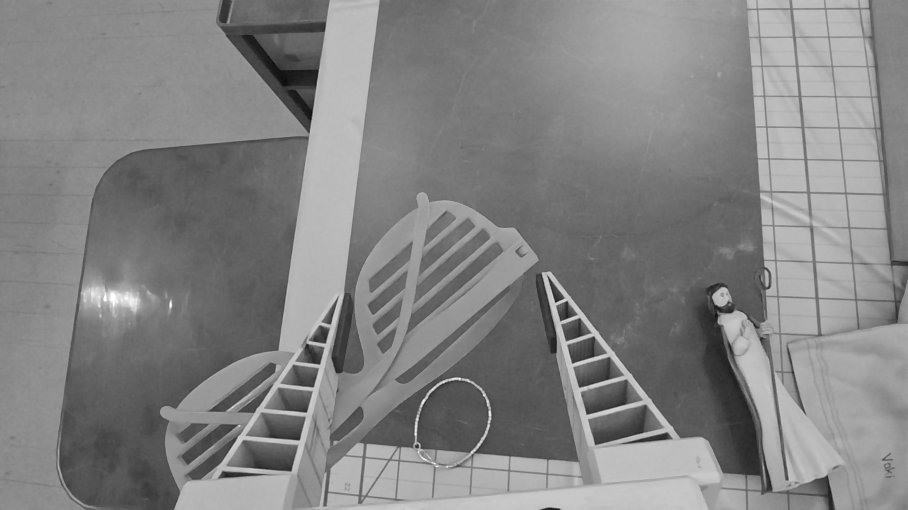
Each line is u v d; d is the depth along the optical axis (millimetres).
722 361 398
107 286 728
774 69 447
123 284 725
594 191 441
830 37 447
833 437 373
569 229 437
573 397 155
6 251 1611
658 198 433
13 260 1600
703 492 127
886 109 423
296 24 810
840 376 383
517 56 480
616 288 421
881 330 374
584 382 167
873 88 432
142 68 1704
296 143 741
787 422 352
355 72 499
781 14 458
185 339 695
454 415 414
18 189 1658
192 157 758
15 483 1434
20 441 1461
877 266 400
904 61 430
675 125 446
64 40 1776
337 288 452
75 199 1621
